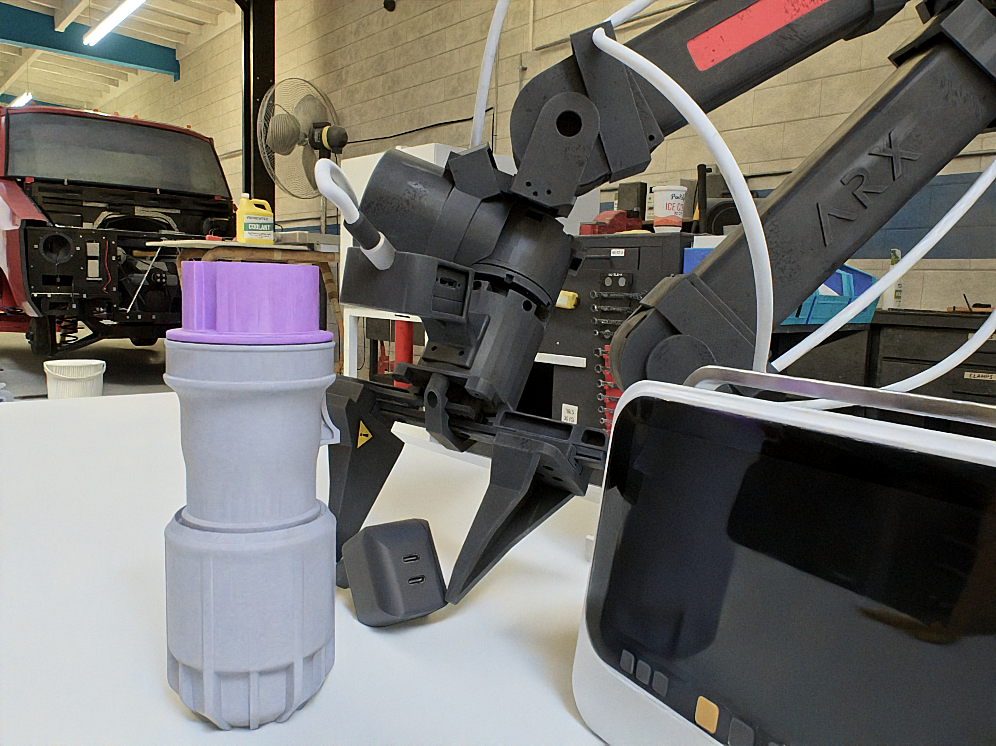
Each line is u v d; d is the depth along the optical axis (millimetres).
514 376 395
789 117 4322
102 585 399
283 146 5456
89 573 414
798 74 4270
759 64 394
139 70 13037
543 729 282
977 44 384
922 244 385
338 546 394
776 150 4391
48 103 15777
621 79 386
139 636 344
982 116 393
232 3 9867
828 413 211
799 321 2040
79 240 5433
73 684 302
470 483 628
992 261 3599
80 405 936
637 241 2173
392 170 407
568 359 2358
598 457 359
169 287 6246
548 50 5731
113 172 13138
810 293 408
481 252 407
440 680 314
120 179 13219
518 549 474
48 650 328
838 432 205
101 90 14381
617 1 5213
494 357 388
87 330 11801
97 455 682
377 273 330
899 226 3905
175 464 659
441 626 364
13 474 610
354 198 408
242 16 8112
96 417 862
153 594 389
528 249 408
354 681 311
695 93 396
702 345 396
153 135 7579
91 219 6170
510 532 379
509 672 323
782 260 404
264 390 254
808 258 404
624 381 409
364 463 410
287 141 5472
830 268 405
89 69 13166
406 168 409
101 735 269
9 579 402
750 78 397
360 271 334
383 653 335
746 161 4539
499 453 353
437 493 595
